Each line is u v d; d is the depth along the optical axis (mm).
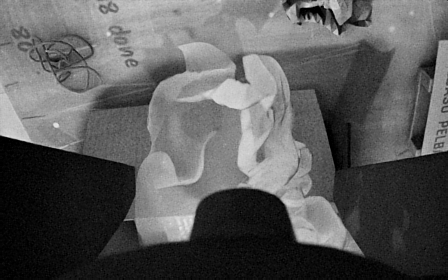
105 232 105
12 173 65
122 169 115
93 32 381
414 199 80
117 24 378
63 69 393
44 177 76
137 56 401
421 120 460
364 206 104
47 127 453
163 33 387
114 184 110
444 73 387
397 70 423
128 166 122
